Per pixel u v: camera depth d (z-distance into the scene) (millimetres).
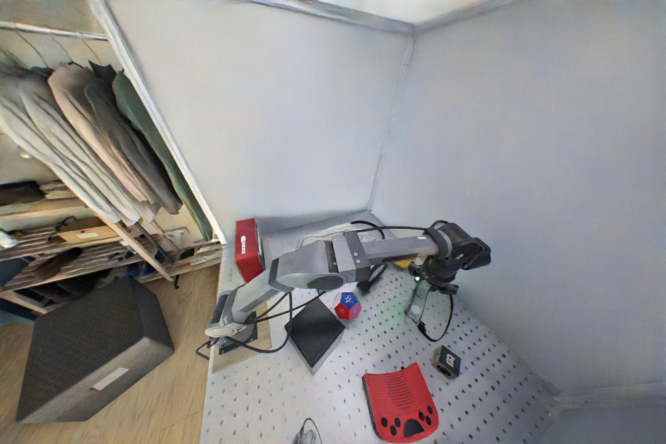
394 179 743
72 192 931
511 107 367
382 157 764
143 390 953
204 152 505
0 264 1097
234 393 375
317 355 350
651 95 238
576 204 315
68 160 746
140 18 333
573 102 296
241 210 667
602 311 314
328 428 342
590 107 282
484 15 375
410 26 503
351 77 540
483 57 391
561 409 378
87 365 800
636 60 242
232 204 637
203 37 377
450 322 513
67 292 1248
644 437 246
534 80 330
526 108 347
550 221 350
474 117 431
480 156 437
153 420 870
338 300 488
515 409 374
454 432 345
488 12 365
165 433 840
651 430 249
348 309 463
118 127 718
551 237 353
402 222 753
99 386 837
